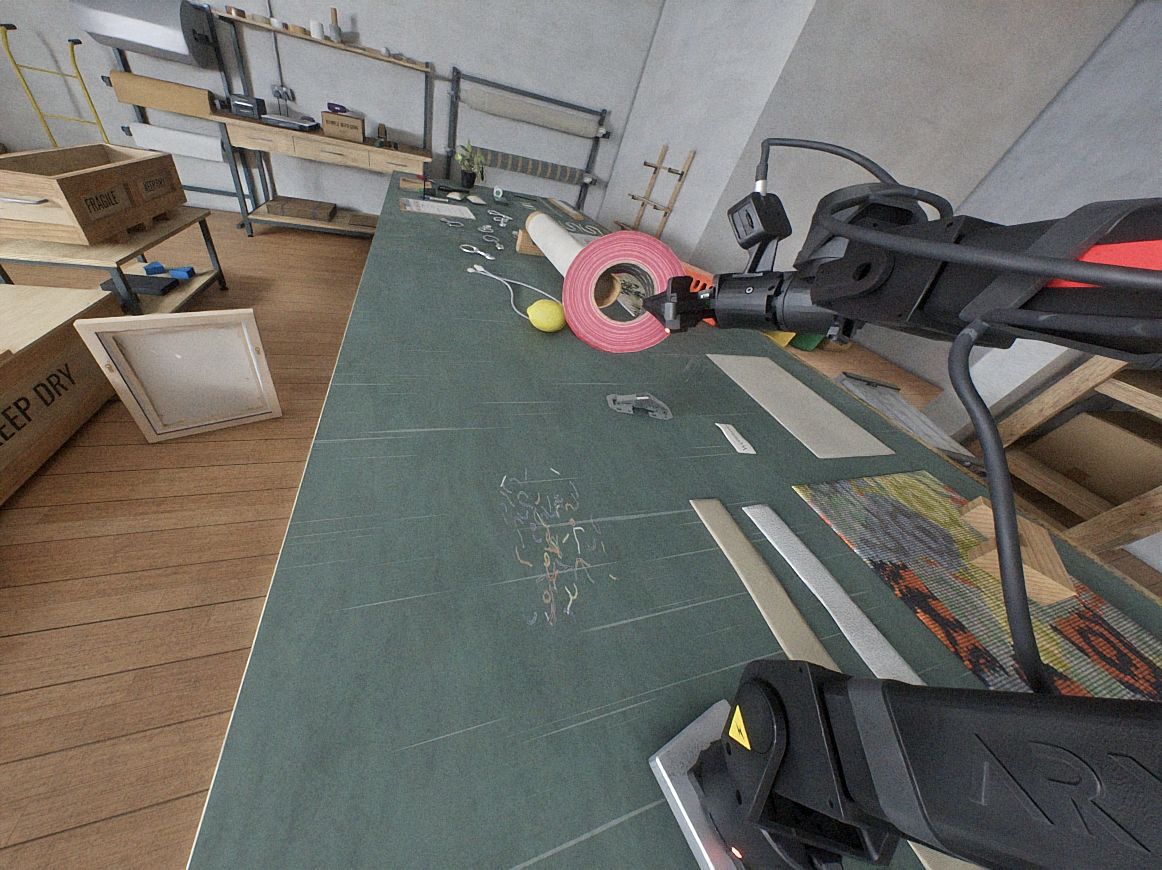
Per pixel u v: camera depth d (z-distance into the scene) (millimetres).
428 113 3414
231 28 2749
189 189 3300
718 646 347
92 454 1272
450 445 486
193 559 1073
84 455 1264
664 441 584
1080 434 1415
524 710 280
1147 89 2478
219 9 2720
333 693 267
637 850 235
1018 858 116
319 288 2603
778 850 199
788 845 198
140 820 700
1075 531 1323
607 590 369
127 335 1146
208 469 1313
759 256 337
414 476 435
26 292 1319
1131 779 100
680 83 3100
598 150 3975
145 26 2416
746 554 435
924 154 2878
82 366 1325
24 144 2917
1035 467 1456
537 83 3469
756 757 201
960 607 435
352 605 314
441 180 2215
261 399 1496
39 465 1156
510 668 300
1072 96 2760
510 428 537
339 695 267
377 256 989
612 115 3793
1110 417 1403
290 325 2154
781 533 473
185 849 684
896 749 151
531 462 490
